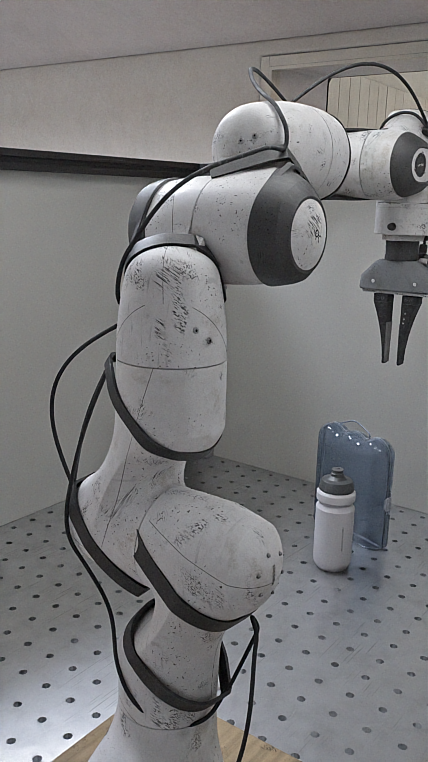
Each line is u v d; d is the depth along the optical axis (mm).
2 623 1241
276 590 1367
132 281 690
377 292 1183
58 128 2859
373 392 1745
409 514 1714
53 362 1644
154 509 745
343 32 2155
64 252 1618
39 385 1623
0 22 2641
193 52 2452
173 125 2551
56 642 1193
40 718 1023
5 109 3006
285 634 1230
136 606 1302
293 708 1052
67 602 1310
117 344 716
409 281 1130
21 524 1612
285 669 1138
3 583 1368
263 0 2125
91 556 781
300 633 1234
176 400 692
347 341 1761
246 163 743
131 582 767
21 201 1505
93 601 1315
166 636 740
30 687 1083
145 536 734
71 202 1611
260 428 1960
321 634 1232
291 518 1676
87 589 1354
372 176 1061
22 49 2780
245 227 697
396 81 3416
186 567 703
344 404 1797
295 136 766
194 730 789
